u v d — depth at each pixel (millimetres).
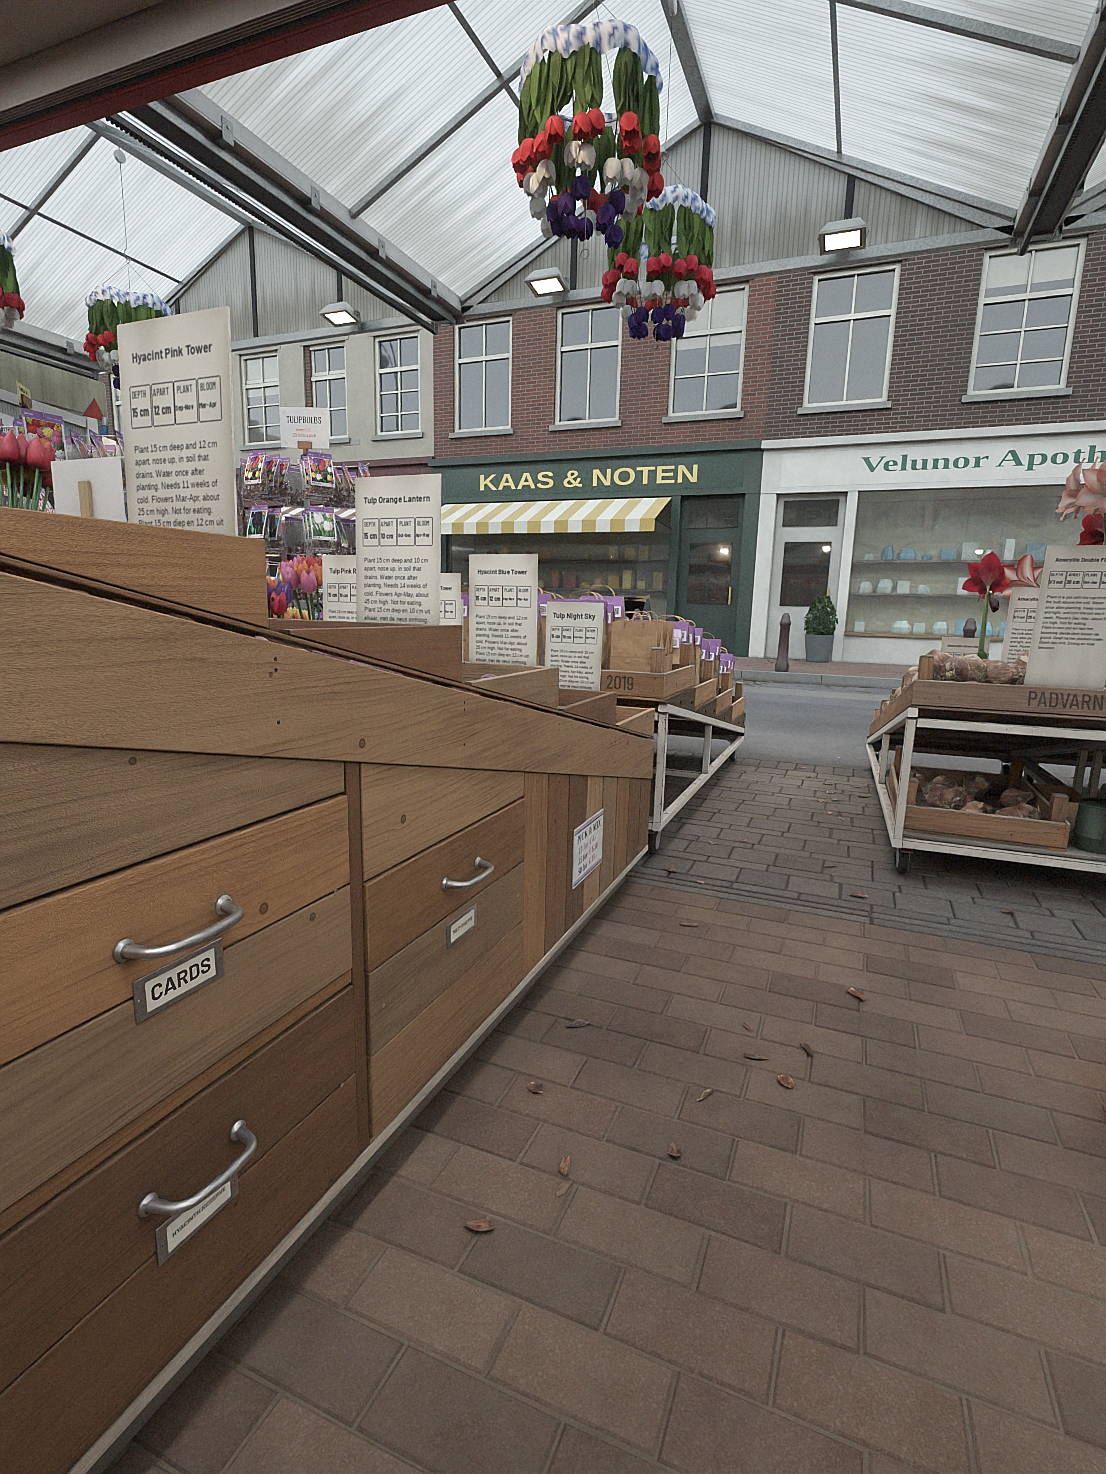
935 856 2728
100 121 4107
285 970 839
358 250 3771
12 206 4423
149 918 665
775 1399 833
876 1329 917
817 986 1754
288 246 5084
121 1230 669
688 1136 1243
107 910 626
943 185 3574
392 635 977
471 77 3199
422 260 4186
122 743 625
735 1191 1129
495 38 3068
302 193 3346
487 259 4394
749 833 2946
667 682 2474
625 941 1969
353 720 913
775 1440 792
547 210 2398
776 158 3852
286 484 4477
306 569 1972
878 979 1795
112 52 1531
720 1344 893
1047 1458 781
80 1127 621
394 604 1199
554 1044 1495
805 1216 1086
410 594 1184
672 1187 1134
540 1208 1087
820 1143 1235
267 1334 891
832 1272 996
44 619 555
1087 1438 802
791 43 3129
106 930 626
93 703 597
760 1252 1023
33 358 5427
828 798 3534
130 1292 684
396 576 1190
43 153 4195
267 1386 835
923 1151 1223
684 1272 989
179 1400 815
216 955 740
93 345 4199
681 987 1733
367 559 1207
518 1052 1464
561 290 4262
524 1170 1159
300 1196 903
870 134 3465
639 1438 790
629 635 2532
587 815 1805
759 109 3693
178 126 2780
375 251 3883
